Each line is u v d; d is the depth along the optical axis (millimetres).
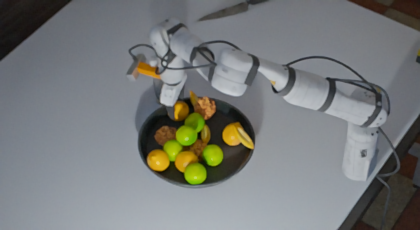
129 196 2501
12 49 3212
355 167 2515
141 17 2956
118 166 2565
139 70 2523
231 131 2577
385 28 2962
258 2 3005
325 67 2840
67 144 2610
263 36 2919
